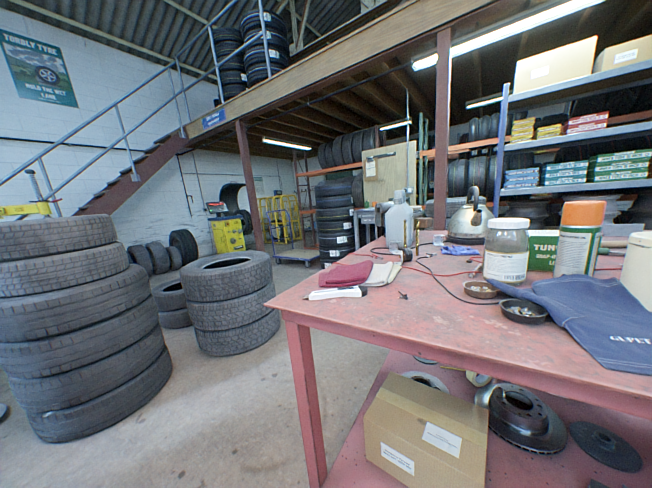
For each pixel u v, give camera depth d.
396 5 5.080
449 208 2.433
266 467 1.010
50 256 1.086
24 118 3.299
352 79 2.681
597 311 0.431
